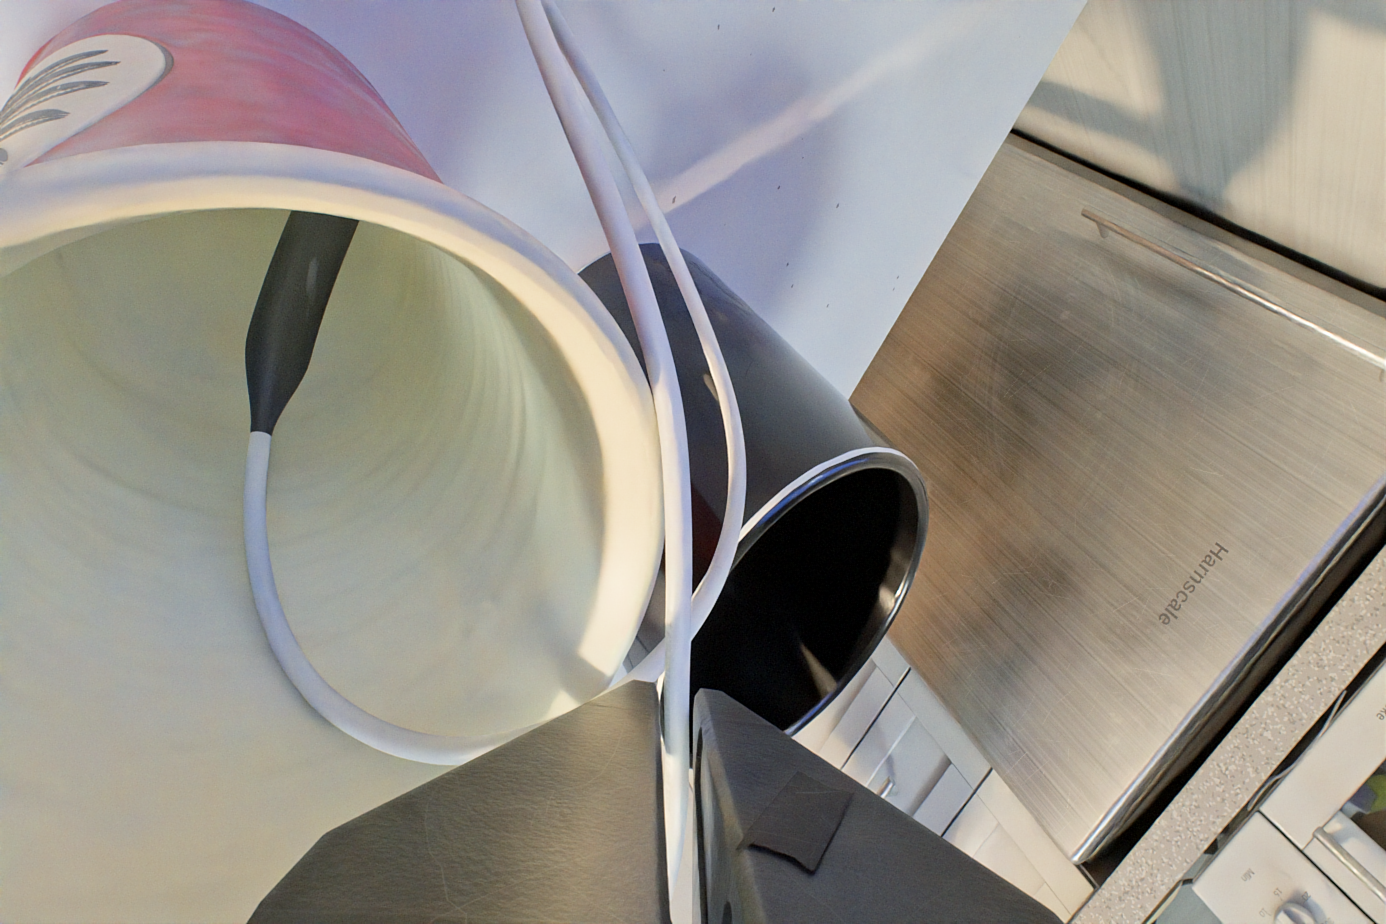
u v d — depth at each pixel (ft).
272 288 0.422
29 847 0.251
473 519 0.410
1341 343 2.097
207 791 0.312
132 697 0.311
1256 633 2.204
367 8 0.455
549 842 0.172
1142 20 2.015
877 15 0.685
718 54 0.610
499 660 0.370
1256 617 2.208
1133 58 2.186
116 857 0.274
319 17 0.443
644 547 0.322
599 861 0.167
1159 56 2.090
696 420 0.490
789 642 0.662
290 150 0.172
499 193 0.561
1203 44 1.919
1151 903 2.243
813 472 0.443
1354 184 1.943
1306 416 2.223
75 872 0.261
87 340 0.416
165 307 0.451
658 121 0.608
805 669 0.644
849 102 0.717
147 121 0.231
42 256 0.387
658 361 0.272
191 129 0.226
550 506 0.363
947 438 3.018
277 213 0.461
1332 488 2.147
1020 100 0.868
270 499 0.445
